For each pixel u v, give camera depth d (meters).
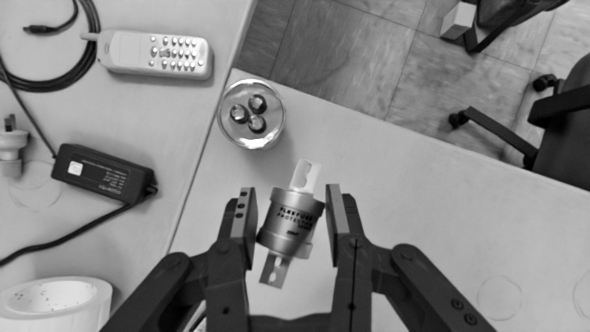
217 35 0.399
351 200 0.152
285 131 0.404
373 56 1.141
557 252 0.415
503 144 1.158
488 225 0.412
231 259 0.119
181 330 0.121
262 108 0.298
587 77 0.699
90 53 0.394
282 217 0.149
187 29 0.398
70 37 0.396
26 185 0.400
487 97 1.152
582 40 1.153
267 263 0.157
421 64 1.145
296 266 0.409
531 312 0.417
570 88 0.719
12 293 0.345
